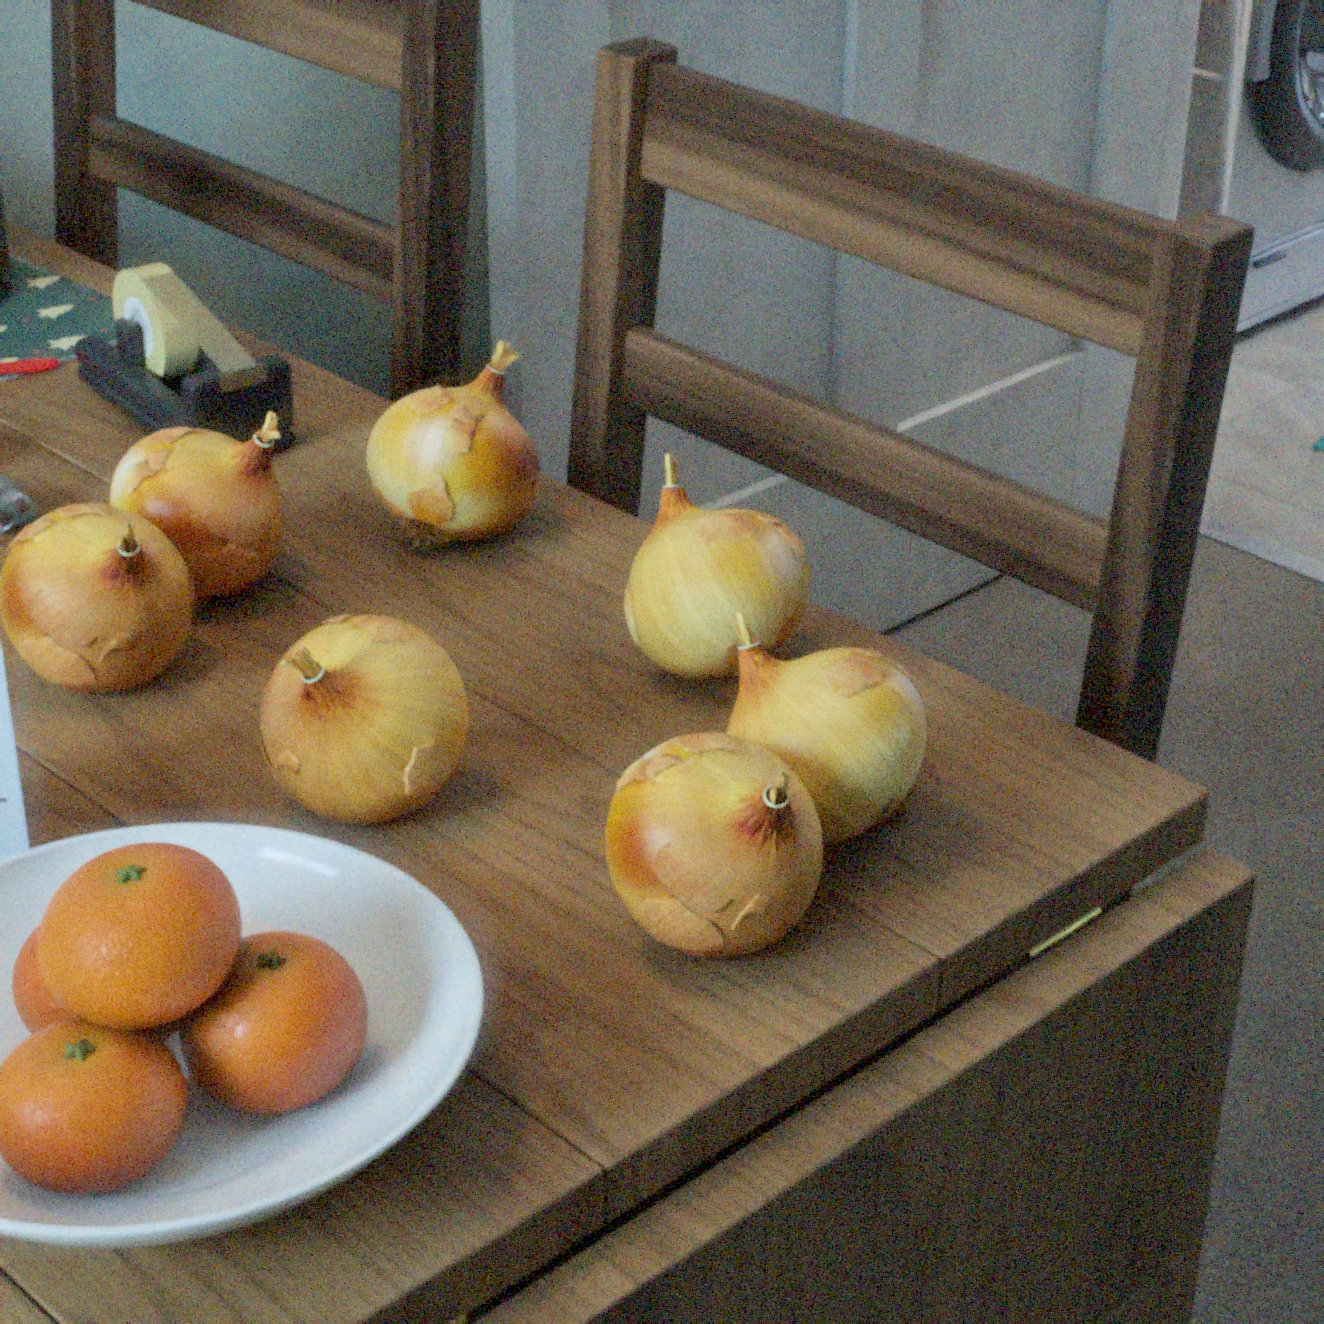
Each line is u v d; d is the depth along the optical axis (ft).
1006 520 4.145
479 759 3.489
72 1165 2.594
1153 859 3.391
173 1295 2.585
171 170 5.642
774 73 7.493
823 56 7.617
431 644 3.306
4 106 6.310
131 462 3.774
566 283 7.140
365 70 5.077
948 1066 3.058
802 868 3.005
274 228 5.421
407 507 3.940
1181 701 8.501
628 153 4.555
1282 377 10.901
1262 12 10.205
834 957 3.097
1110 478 9.518
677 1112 2.841
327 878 3.028
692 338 7.663
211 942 2.659
